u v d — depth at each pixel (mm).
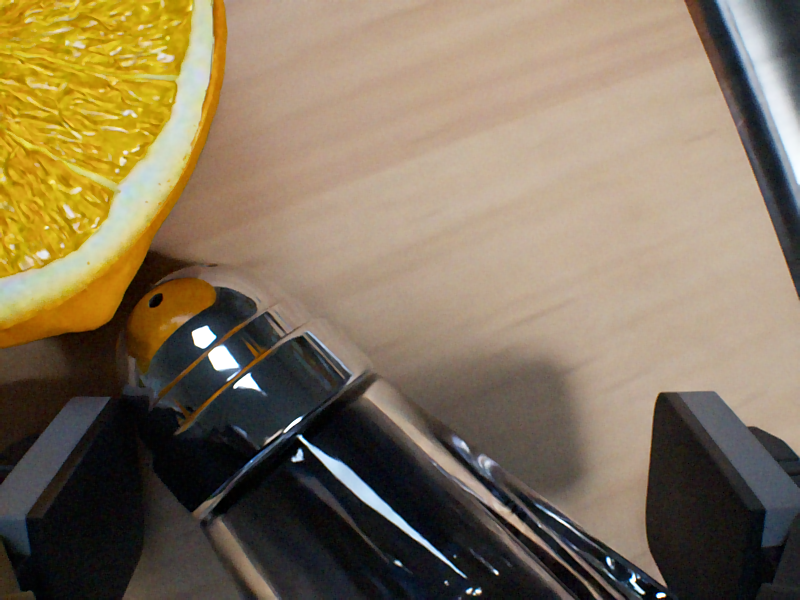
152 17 108
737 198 150
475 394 144
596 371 146
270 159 139
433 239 143
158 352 114
